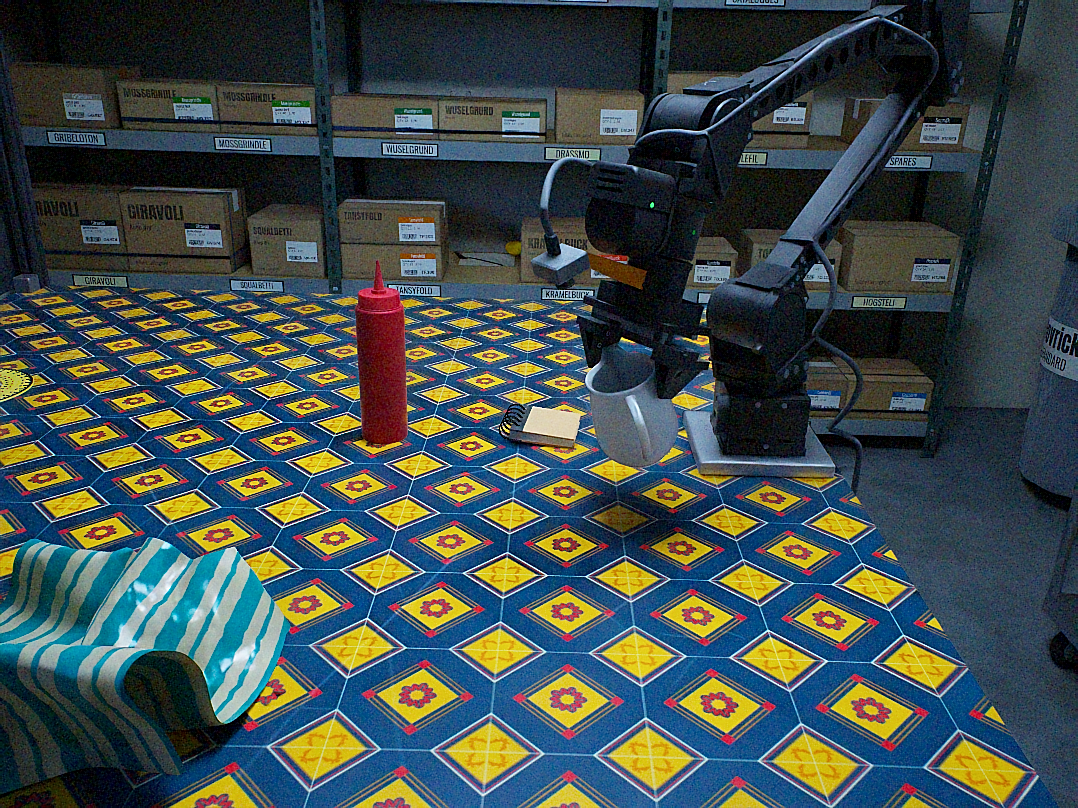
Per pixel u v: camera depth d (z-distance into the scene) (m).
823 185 1.025
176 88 2.711
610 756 0.605
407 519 0.890
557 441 1.050
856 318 3.433
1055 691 2.011
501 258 3.231
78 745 0.573
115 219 2.866
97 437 1.048
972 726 0.642
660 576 0.807
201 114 2.736
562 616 0.748
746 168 3.234
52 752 0.576
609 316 0.860
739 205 3.282
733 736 0.625
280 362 1.297
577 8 3.026
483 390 1.216
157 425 1.083
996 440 3.266
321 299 1.603
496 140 2.754
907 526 2.669
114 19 3.078
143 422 1.091
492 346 1.388
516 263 3.171
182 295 1.602
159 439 1.047
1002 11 2.606
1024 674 2.061
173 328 1.428
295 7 3.057
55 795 0.566
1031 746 1.852
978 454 3.150
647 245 0.792
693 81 2.696
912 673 0.693
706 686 0.672
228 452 1.020
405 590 0.777
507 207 3.292
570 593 0.779
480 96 2.923
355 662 0.688
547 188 0.767
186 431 1.069
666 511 0.918
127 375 1.234
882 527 2.659
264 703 0.644
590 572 0.810
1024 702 1.974
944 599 2.325
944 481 2.950
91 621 0.674
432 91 3.149
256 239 2.882
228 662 0.668
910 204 3.276
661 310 0.813
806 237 0.980
